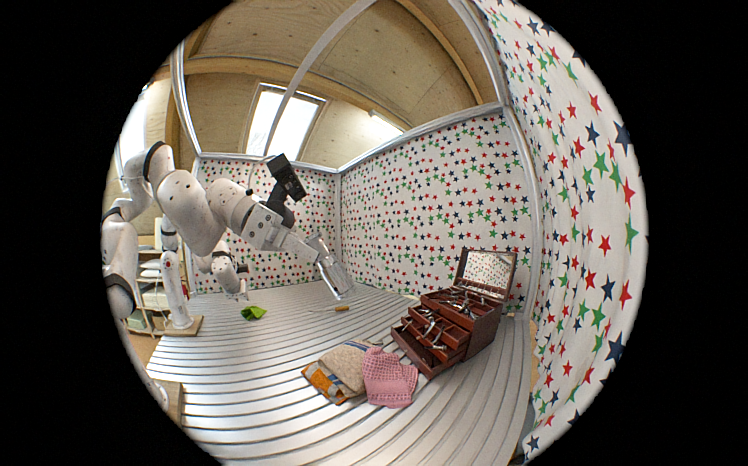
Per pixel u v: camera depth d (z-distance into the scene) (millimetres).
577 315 80
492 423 86
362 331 541
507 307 499
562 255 196
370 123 1544
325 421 155
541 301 333
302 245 205
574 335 68
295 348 397
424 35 634
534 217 389
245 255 871
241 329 416
